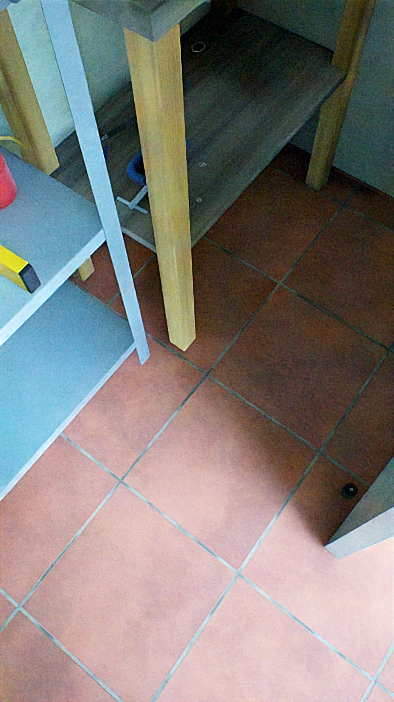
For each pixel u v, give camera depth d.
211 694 1.002
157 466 1.179
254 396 1.242
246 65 1.174
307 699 0.997
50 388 1.128
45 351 1.164
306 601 1.064
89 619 1.057
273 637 1.039
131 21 0.568
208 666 1.021
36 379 1.137
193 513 1.137
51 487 1.163
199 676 1.014
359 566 1.089
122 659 1.028
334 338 1.300
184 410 1.231
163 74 0.636
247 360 1.280
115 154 1.074
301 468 1.172
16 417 1.103
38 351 1.164
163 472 1.173
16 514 1.141
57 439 1.207
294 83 1.149
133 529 1.125
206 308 1.339
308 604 1.062
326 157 1.376
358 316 1.324
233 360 1.280
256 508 1.139
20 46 0.927
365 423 1.212
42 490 1.161
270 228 1.436
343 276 1.372
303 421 1.216
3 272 0.778
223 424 1.216
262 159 1.063
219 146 1.078
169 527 1.126
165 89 0.656
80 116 0.647
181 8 0.574
